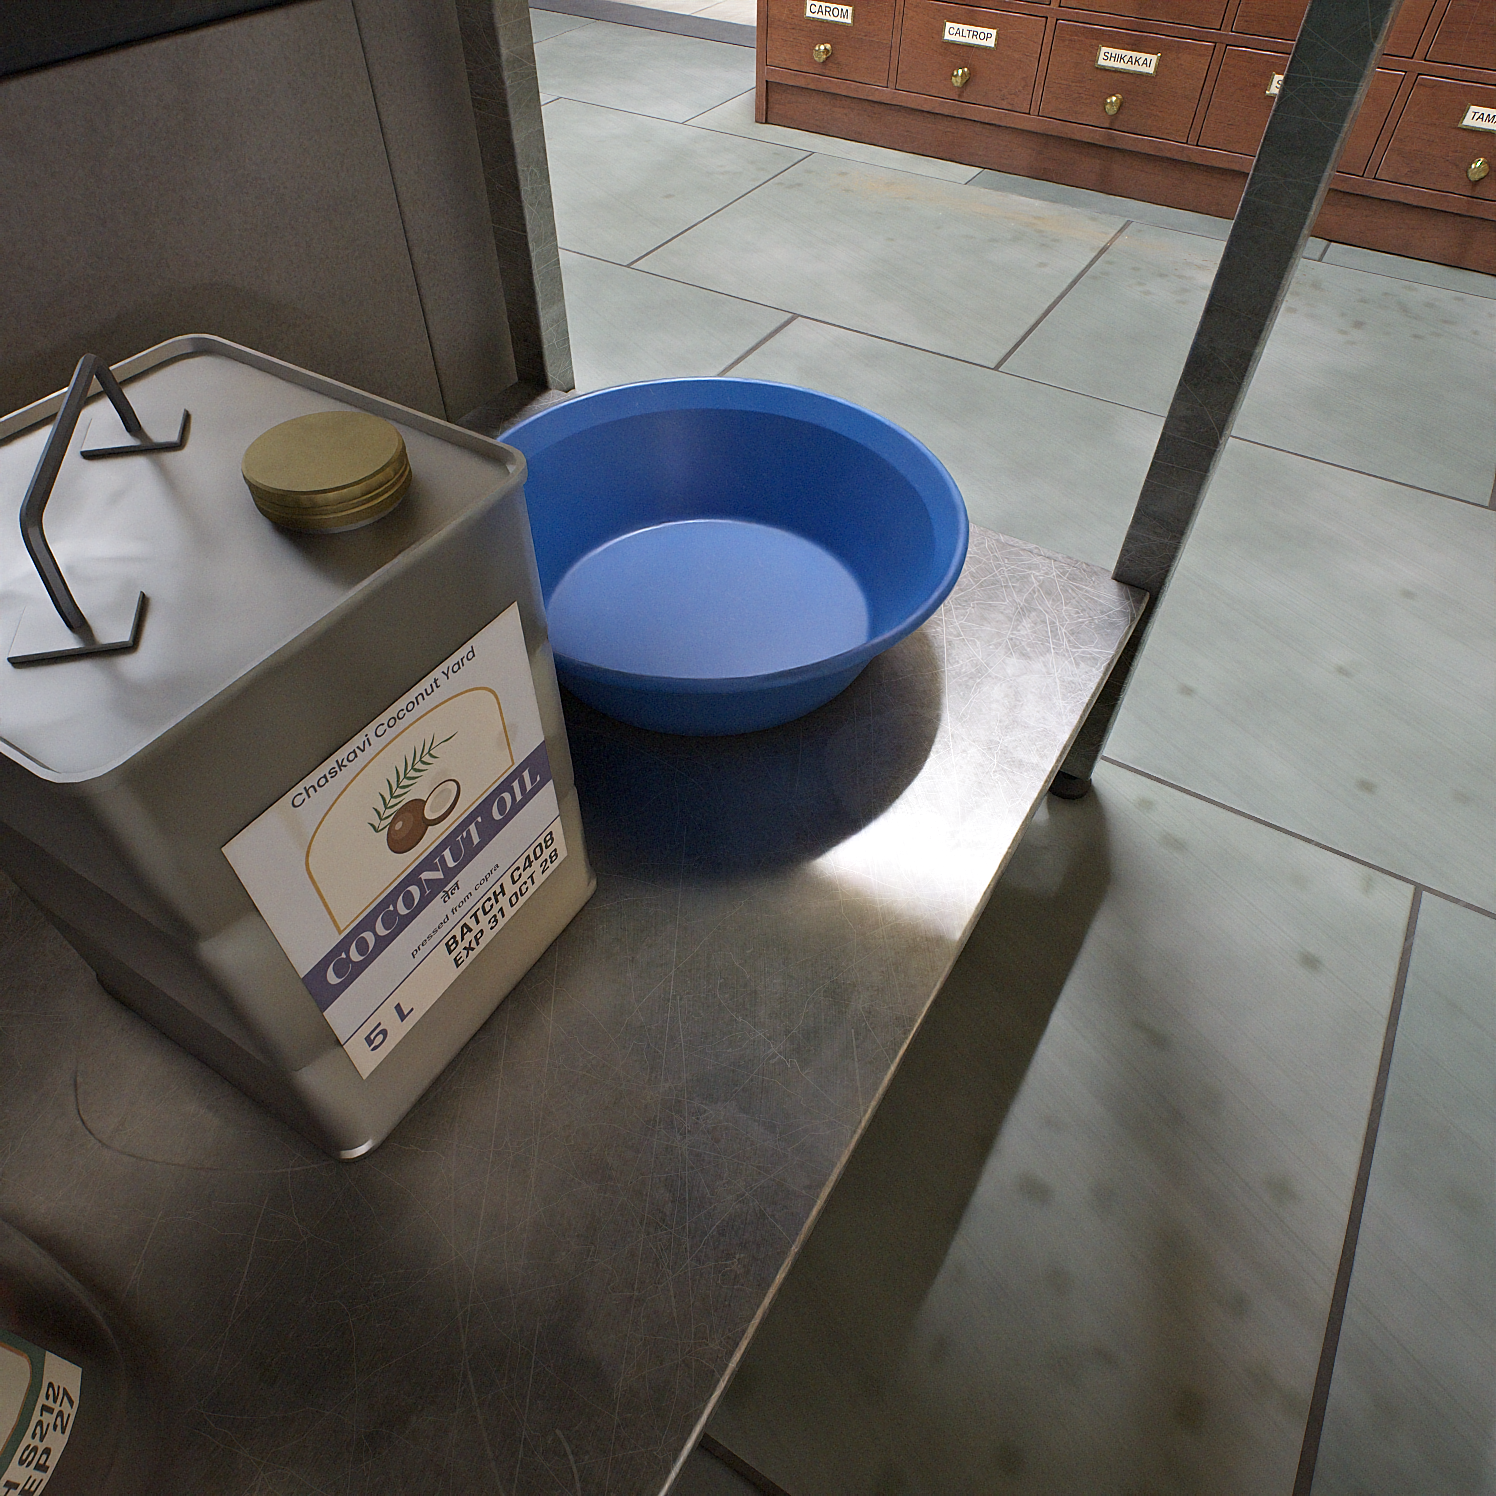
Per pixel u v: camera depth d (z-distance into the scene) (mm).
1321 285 1449
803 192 1664
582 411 640
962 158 1754
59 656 266
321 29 609
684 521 687
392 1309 369
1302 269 1484
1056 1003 686
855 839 514
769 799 531
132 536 301
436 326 776
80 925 370
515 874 418
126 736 247
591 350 1296
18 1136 409
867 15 1682
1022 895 745
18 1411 267
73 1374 294
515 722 374
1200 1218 595
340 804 309
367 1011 365
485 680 348
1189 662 917
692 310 1375
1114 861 766
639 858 504
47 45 495
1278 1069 657
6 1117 414
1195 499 597
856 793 534
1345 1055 664
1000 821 522
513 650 355
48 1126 412
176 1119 414
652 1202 395
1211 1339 553
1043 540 1035
